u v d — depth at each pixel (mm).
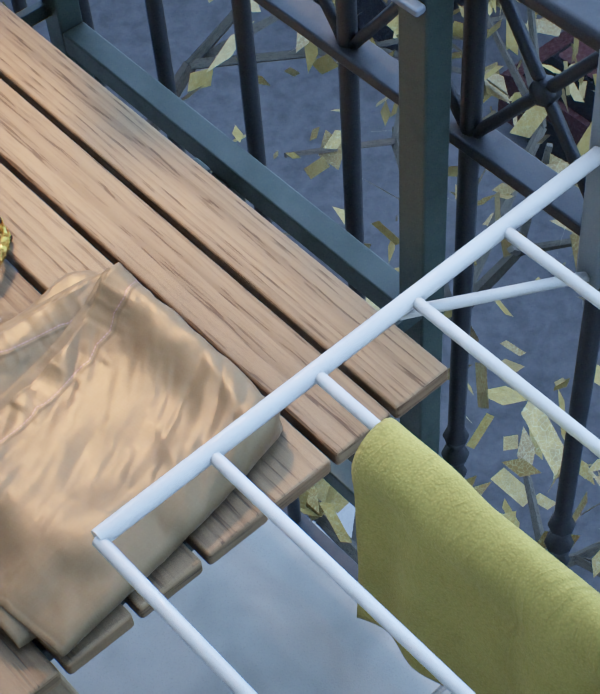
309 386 739
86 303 997
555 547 1194
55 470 927
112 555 683
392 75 1002
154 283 1042
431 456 705
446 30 874
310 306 1029
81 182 1101
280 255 1057
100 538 688
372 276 1092
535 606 672
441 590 735
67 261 1055
